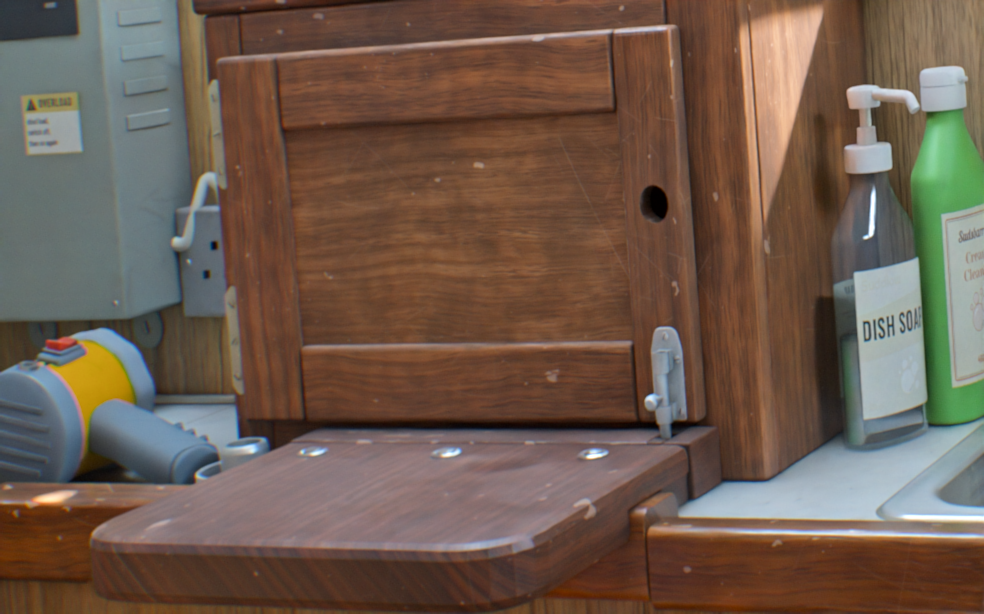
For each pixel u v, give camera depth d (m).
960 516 1.366
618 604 1.416
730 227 1.498
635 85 1.496
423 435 1.566
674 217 1.493
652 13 1.507
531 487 1.386
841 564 1.334
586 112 1.513
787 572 1.348
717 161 1.498
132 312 1.874
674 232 1.494
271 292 1.620
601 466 1.425
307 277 1.614
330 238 1.604
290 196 1.614
